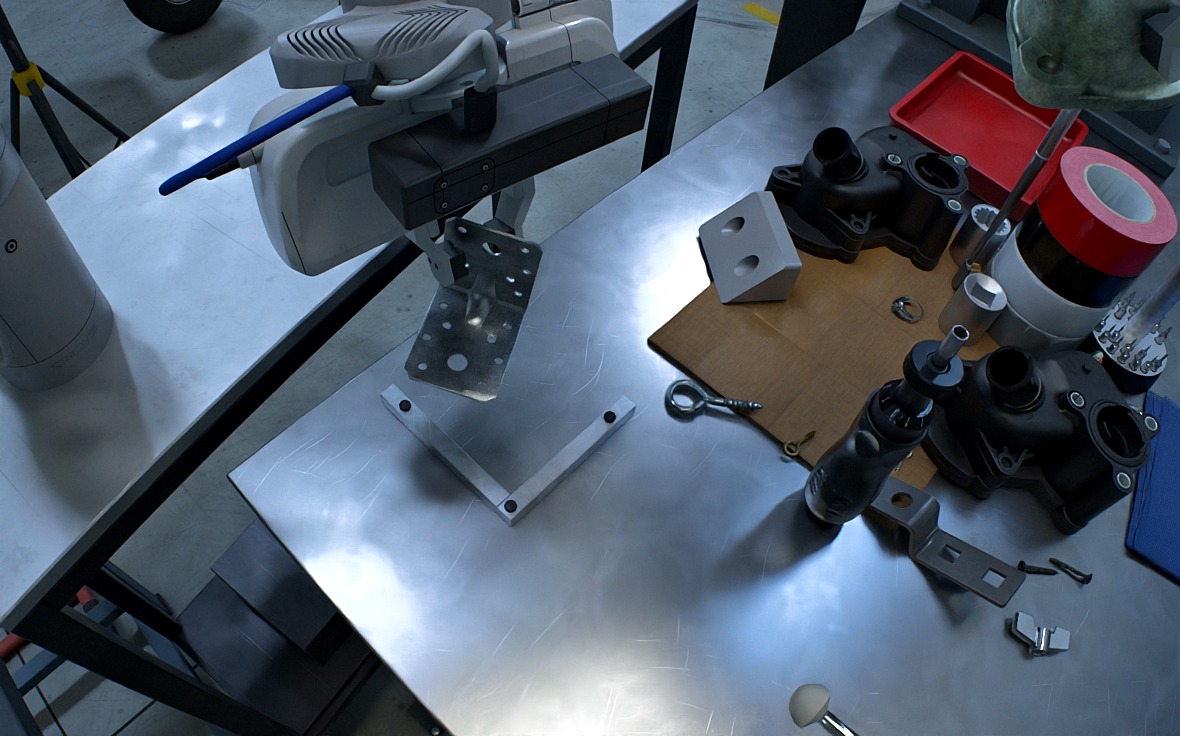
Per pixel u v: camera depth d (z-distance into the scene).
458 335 0.433
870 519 0.459
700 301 0.544
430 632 0.405
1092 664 0.407
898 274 0.574
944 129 0.694
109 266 0.510
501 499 0.440
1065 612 0.427
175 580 1.246
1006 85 0.728
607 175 1.890
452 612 0.413
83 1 2.359
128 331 0.479
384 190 0.286
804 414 0.495
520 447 0.474
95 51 2.161
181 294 0.499
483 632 0.408
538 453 0.472
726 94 2.130
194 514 1.319
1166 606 0.429
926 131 0.689
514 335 0.440
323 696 0.961
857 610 0.425
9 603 0.369
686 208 0.604
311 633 0.912
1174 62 0.183
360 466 0.459
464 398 0.491
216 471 1.371
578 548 0.439
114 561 1.253
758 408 0.488
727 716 0.388
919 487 0.468
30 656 1.138
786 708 0.392
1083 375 0.454
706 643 0.411
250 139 0.247
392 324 1.588
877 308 0.552
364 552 0.429
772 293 0.538
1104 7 0.195
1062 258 0.460
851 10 1.016
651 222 0.592
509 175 0.301
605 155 1.934
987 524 0.460
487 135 0.286
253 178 0.322
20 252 0.375
